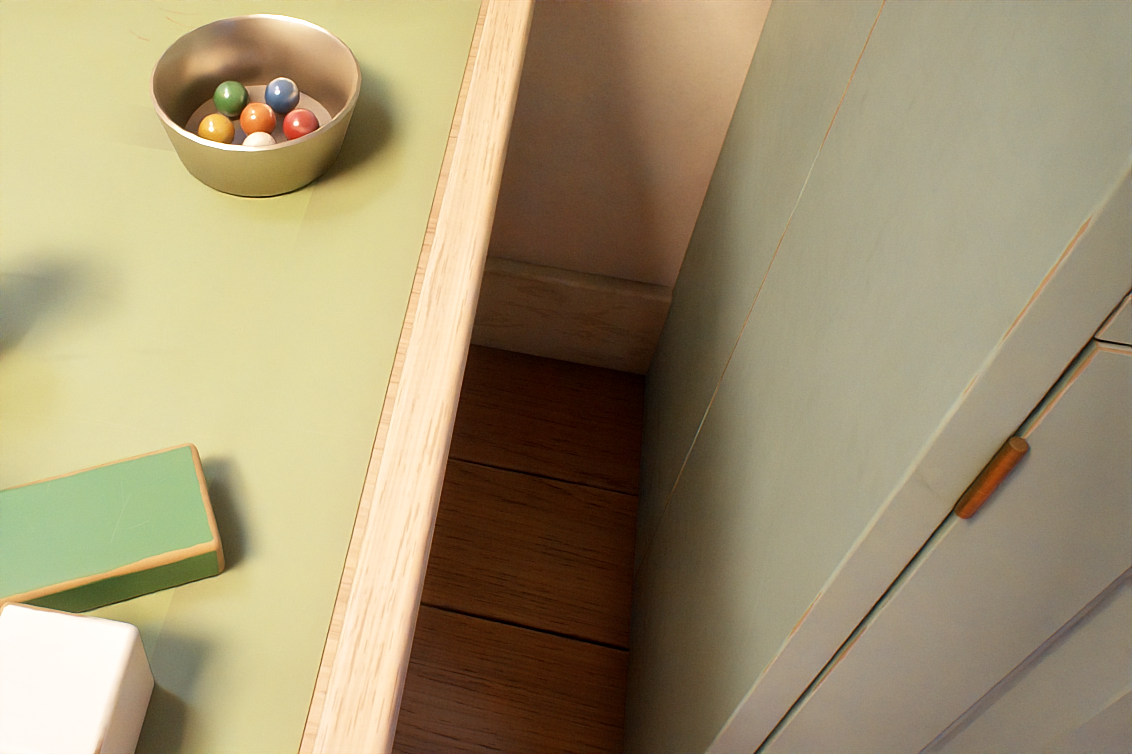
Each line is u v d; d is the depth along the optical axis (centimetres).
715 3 79.3
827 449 48.0
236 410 39.8
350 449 38.6
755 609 55.0
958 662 47.0
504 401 107.0
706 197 90.6
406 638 32.4
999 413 35.5
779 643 50.1
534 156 93.8
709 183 90.3
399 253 44.6
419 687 89.1
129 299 43.3
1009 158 34.8
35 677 29.5
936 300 38.7
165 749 32.1
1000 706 50.4
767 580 53.7
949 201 39.1
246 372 40.9
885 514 40.8
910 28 46.5
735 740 57.9
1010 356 33.6
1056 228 31.0
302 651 33.9
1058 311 31.9
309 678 33.4
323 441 38.8
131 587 34.5
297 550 36.1
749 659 54.5
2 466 38.4
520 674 89.6
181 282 43.8
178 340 41.9
